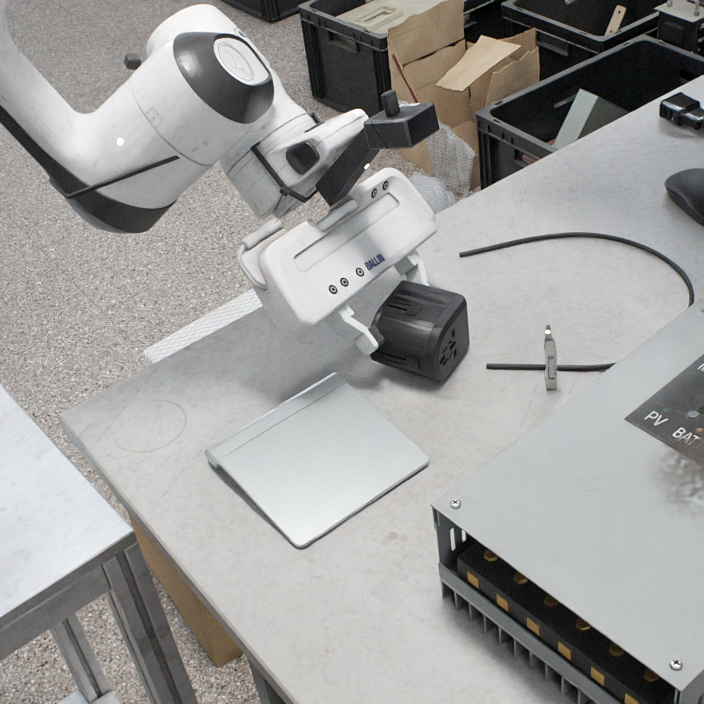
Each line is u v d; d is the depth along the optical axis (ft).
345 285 3.067
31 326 9.258
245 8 13.777
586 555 2.244
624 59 9.609
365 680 2.447
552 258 3.562
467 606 2.567
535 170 3.981
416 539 2.742
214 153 2.879
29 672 6.547
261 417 3.063
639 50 9.664
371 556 2.719
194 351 3.423
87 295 9.502
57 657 6.611
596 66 9.440
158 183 2.889
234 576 2.722
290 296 2.952
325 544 2.766
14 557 3.389
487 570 2.417
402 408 3.112
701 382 2.582
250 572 2.726
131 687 6.386
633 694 2.138
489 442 2.968
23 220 10.611
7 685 6.490
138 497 2.970
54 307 9.427
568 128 8.721
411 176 10.328
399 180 3.317
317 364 3.303
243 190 3.131
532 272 3.518
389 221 3.257
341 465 2.925
